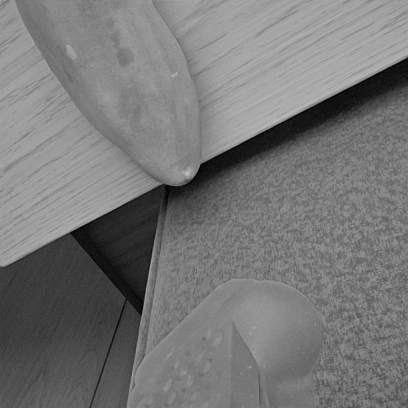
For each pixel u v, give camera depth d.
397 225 0.220
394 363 0.179
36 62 0.287
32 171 0.322
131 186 0.320
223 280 0.262
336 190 0.262
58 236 0.345
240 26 0.267
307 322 0.083
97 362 1.016
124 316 1.164
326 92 0.279
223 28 0.268
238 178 0.318
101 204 0.329
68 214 0.335
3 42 0.282
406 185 0.237
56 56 0.235
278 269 0.245
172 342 0.093
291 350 0.081
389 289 0.200
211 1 0.262
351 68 0.272
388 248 0.214
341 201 0.254
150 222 1.226
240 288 0.089
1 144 0.314
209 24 0.268
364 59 0.269
